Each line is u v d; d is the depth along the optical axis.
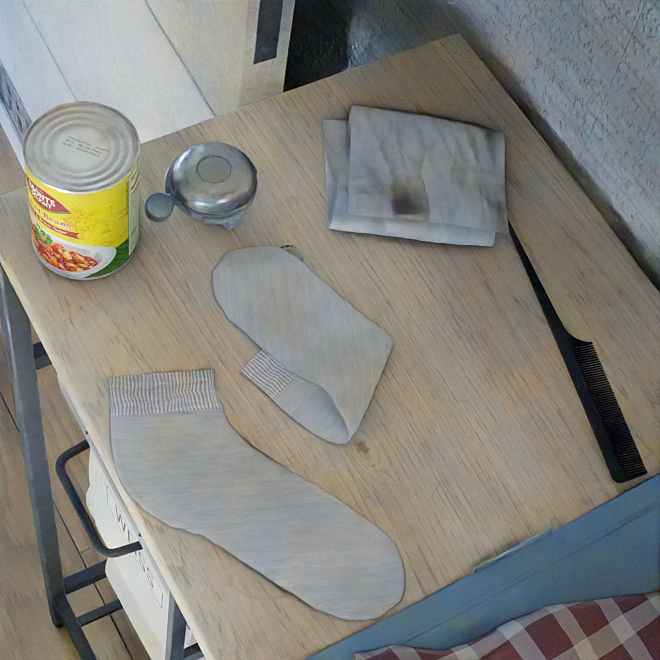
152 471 0.880
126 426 0.894
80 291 0.945
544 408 0.910
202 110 1.175
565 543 0.861
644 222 0.965
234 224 0.959
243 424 0.899
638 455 0.893
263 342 0.924
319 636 0.833
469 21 1.076
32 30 1.684
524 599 0.843
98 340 0.927
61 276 0.950
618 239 0.977
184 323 0.934
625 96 0.924
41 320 0.933
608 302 0.951
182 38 1.152
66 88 1.626
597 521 0.869
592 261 0.967
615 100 0.937
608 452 0.892
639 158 0.939
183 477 0.878
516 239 0.970
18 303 1.074
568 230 0.979
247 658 0.825
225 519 0.863
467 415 0.906
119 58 1.359
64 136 0.883
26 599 1.786
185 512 0.866
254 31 1.011
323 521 0.864
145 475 0.878
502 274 0.960
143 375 0.912
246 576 0.850
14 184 2.097
